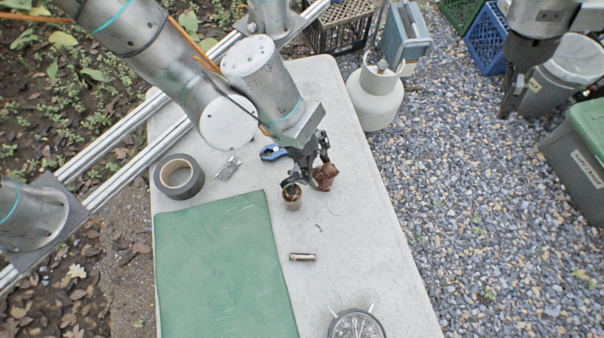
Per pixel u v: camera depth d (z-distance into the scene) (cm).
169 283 65.7
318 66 95.1
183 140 83.8
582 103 142.1
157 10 44.4
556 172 159.8
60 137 169.3
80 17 39.7
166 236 69.8
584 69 158.0
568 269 140.6
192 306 65.1
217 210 74.1
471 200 155.6
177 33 47.3
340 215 75.1
